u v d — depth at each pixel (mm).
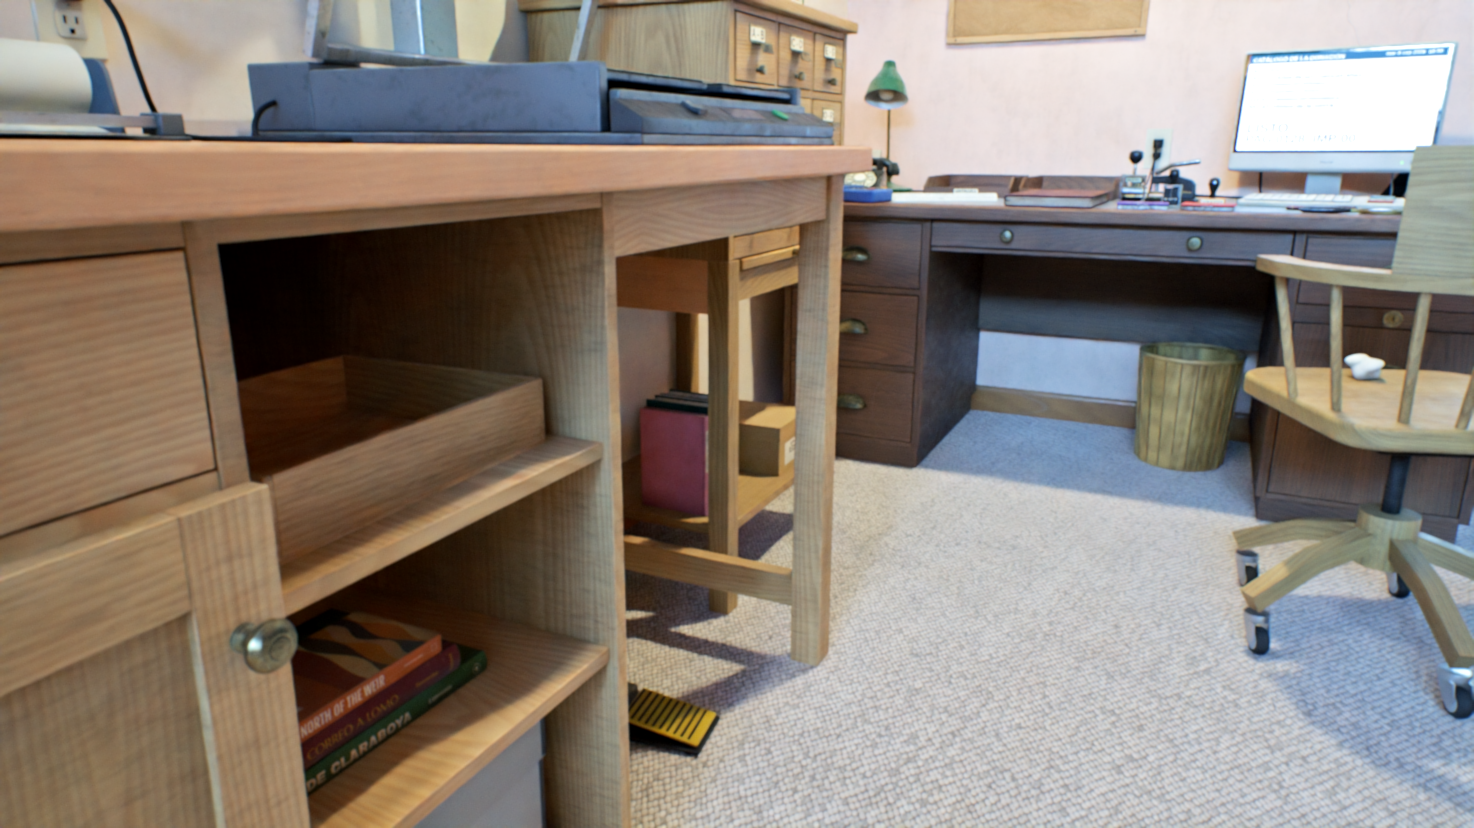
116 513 551
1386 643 1822
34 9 1077
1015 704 1611
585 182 845
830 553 1707
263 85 1248
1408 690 1668
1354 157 2585
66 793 532
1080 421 3248
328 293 1139
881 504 2501
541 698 975
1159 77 2927
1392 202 2323
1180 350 2910
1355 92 2567
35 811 518
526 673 1021
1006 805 1367
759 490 2080
